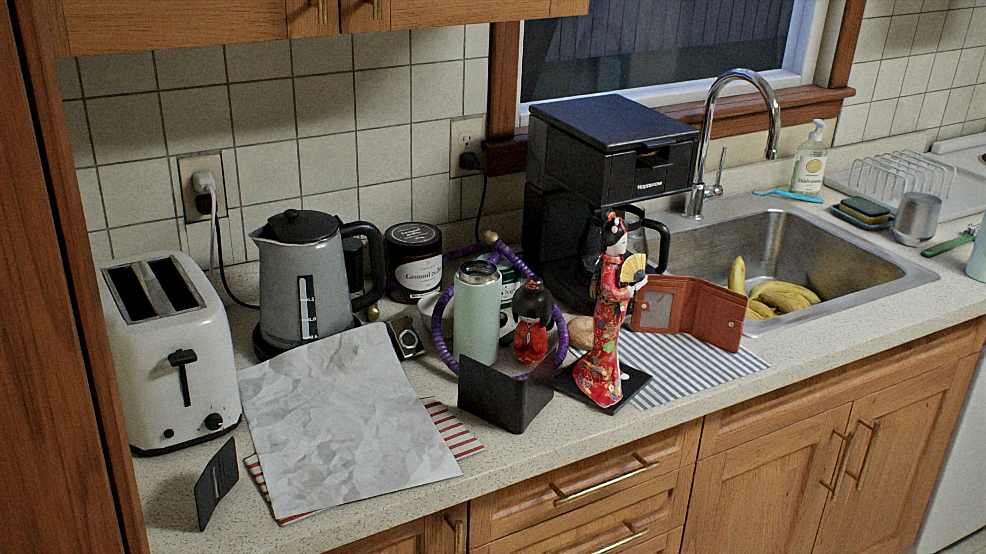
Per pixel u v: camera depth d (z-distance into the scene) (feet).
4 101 1.270
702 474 5.103
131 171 4.621
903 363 5.761
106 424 1.584
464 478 3.919
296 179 5.107
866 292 5.618
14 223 1.347
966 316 5.587
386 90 5.153
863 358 5.505
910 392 5.951
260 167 4.966
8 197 1.327
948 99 7.959
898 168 6.881
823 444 5.658
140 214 4.740
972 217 6.801
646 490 4.891
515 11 4.177
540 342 4.687
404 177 5.463
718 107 6.505
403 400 4.405
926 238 6.192
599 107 5.218
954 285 5.769
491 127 5.596
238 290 5.166
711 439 4.997
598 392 4.453
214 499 3.681
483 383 4.211
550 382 4.389
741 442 5.168
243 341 4.847
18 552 1.586
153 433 3.897
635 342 4.980
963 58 7.813
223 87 4.674
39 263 1.390
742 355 4.901
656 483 4.911
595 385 4.499
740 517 5.533
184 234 4.911
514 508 4.416
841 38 6.883
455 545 4.082
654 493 4.943
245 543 3.526
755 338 5.080
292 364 4.560
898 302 5.532
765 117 6.825
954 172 6.986
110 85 4.392
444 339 4.943
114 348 3.749
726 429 5.059
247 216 5.052
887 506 6.532
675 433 4.843
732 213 6.673
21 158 1.313
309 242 4.387
